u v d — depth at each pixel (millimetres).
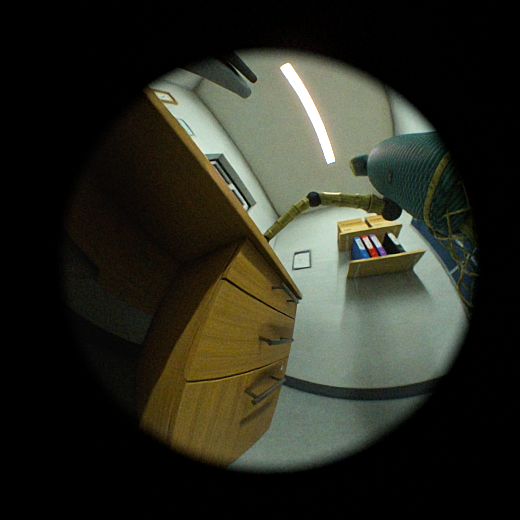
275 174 1561
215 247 286
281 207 2127
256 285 220
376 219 740
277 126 838
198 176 119
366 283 715
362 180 1107
